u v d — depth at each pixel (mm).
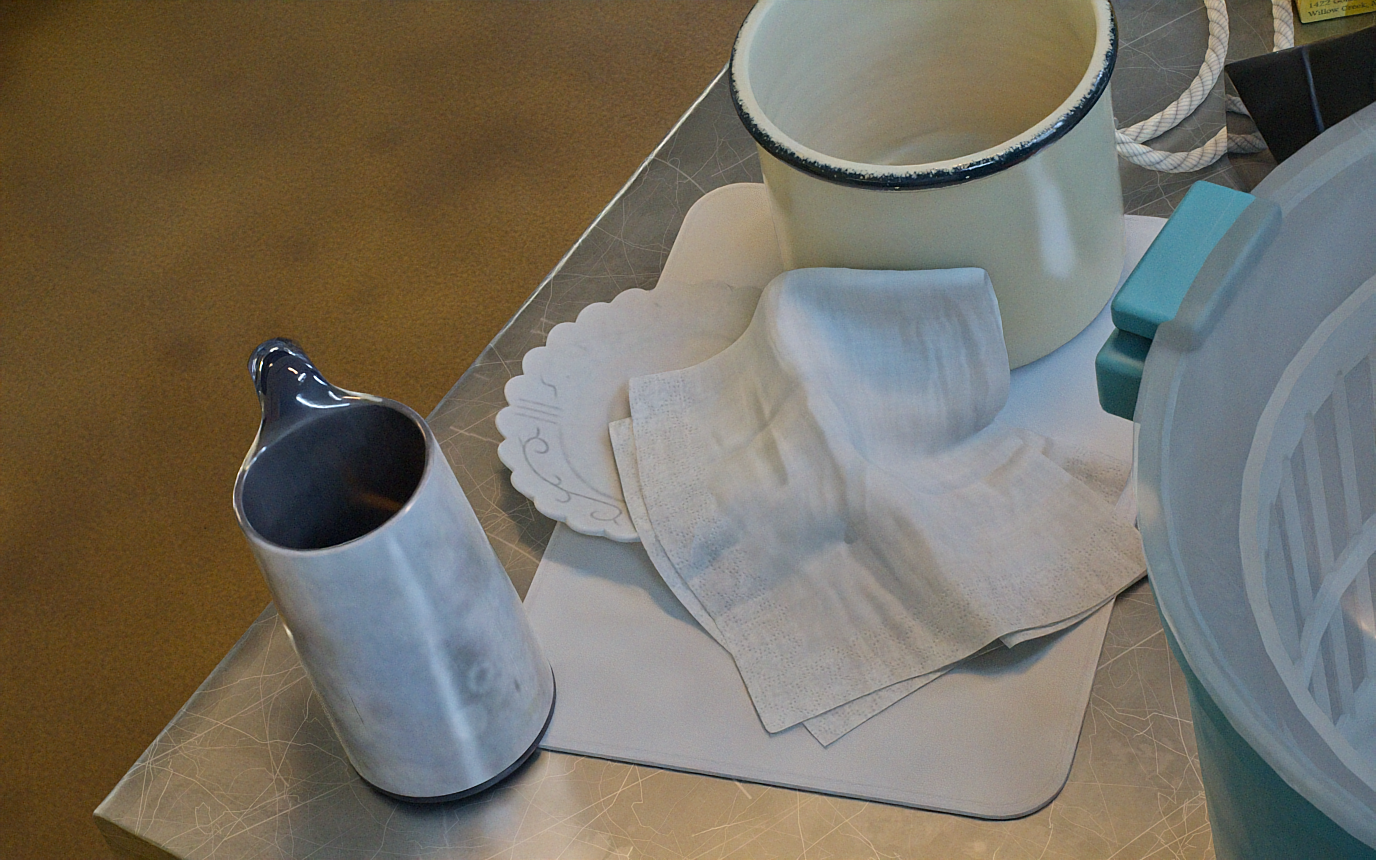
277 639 1247
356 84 2911
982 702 1150
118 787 1210
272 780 1196
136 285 2773
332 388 1116
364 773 1173
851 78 1316
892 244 1203
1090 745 1130
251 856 1172
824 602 1191
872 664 1170
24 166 2926
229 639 2451
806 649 1182
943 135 1353
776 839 1129
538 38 2904
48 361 2725
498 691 1137
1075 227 1222
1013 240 1204
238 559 2510
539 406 1278
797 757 1149
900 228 1195
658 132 2776
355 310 2691
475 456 1297
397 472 1142
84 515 2581
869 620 1181
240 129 2899
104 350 2720
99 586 2520
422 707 1120
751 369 1244
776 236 1281
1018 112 1330
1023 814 1113
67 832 2345
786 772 1146
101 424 2655
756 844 1129
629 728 1175
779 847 1126
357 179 2814
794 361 1213
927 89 1333
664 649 1199
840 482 1182
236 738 1215
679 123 1420
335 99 2902
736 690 1177
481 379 1328
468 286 2684
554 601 1227
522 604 1163
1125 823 1103
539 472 1251
